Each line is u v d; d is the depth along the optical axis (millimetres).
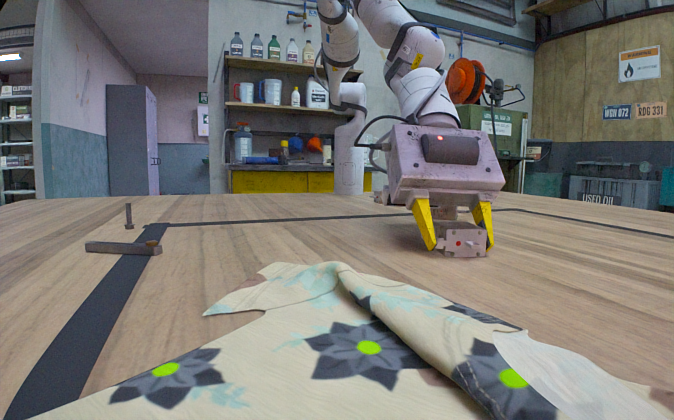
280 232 460
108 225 482
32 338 162
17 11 2589
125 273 276
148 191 4108
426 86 449
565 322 202
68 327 179
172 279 268
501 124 2981
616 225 564
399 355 164
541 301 236
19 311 191
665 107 2656
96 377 138
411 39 499
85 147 3118
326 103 2862
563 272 302
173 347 169
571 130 3588
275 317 203
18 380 126
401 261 333
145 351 163
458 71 3037
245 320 203
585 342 177
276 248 374
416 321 172
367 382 143
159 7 3047
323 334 184
